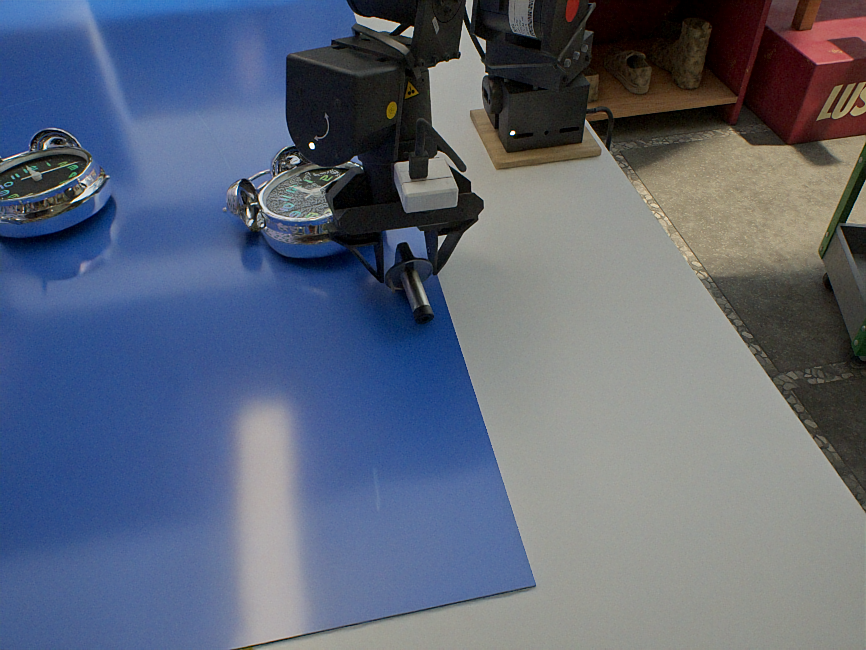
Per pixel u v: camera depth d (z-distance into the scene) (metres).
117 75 0.931
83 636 0.419
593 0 2.426
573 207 0.709
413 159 0.465
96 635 0.420
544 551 0.453
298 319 0.602
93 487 0.491
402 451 0.506
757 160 2.174
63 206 0.668
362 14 0.526
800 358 1.607
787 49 2.155
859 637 0.411
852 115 2.196
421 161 0.467
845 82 2.107
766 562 0.444
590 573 0.442
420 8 0.480
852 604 0.424
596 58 2.461
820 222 1.952
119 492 0.488
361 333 0.589
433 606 0.427
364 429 0.520
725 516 0.467
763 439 0.509
